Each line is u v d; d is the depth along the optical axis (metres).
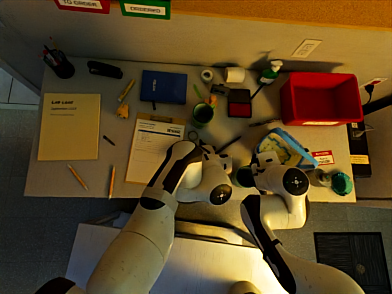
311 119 0.963
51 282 0.383
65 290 0.378
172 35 0.908
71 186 0.941
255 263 1.025
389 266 1.903
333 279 0.441
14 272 1.640
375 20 0.797
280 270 0.489
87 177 0.954
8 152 1.798
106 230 0.994
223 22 0.835
